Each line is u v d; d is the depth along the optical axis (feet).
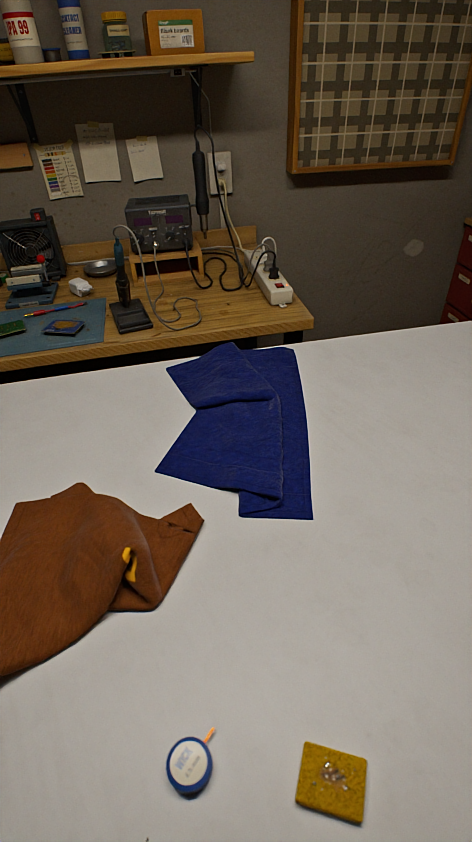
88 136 3.918
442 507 1.975
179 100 3.891
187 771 1.210
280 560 1.799
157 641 1.558
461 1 3.652
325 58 3.746
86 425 2.534
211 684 1.440
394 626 1.566
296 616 1.612
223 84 3.880
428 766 1.238
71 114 3.789
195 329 3.255
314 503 2.024
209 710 1.380
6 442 2.442
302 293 5.399
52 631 1.537
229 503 2.044
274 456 2.189
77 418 2.588
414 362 2.925
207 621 1.610
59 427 2.529
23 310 3.631
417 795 1.187
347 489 2.082
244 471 2.119
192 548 1.860
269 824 1.153
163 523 1.916
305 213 4.781
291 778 1.233
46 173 4.032
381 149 4.333
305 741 1.303
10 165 3.884
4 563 1.743
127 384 2.847
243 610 1.638
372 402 2.601
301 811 1.173
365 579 1.716
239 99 3.980
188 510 2.003
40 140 3.862
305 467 2.188
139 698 1.413
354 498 2.038
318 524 1.932
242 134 4.170
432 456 2.231
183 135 4.075
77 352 3.103
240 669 1.474
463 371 2.822
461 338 3.154
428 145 4.395
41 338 3.225
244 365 2.869
